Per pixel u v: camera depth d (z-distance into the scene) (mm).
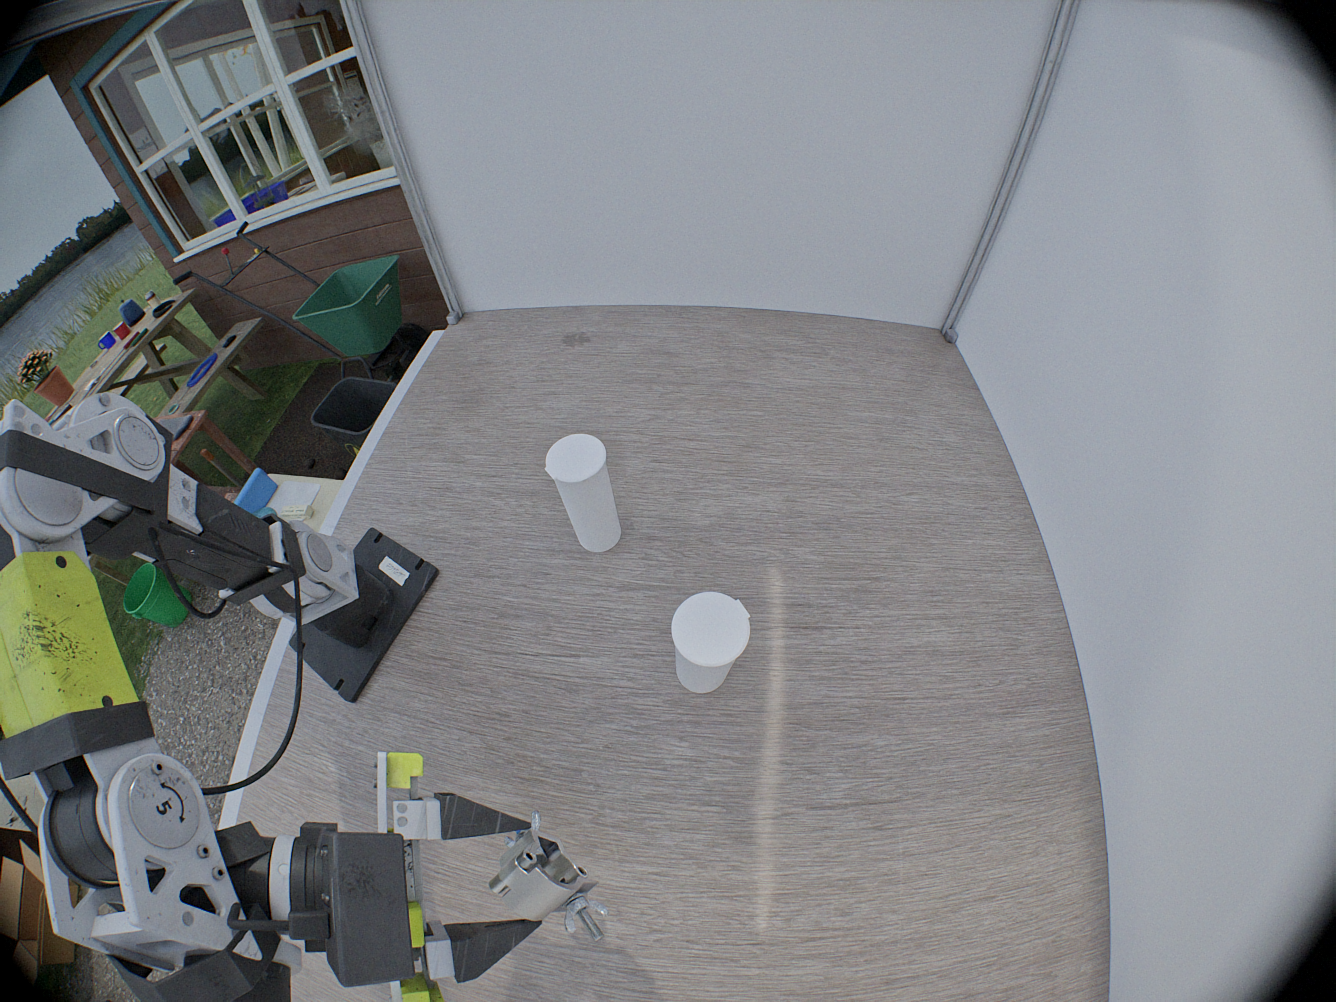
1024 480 494
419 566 469
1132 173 251
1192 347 229
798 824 316
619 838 318
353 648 407
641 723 375
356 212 1540
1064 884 240
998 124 392
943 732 346
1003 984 200
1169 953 131
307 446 1873
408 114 457
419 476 547
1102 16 202
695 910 280
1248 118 113
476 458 559
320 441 1884
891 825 306
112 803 77
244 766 333
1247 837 119
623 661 409
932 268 600
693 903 284
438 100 446
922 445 541
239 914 97
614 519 449
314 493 1238
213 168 1248
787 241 610
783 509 496
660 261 665
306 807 316
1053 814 282
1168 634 250
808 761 347
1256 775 132
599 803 335
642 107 463
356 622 392
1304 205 96
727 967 249
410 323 1978
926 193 502
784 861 299
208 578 240
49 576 89
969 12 289
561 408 601
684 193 565
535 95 450
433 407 621
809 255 624
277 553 280
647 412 589
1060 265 391
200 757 1029
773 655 405
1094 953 191
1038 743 324
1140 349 291
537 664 409
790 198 551
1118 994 151
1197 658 214
